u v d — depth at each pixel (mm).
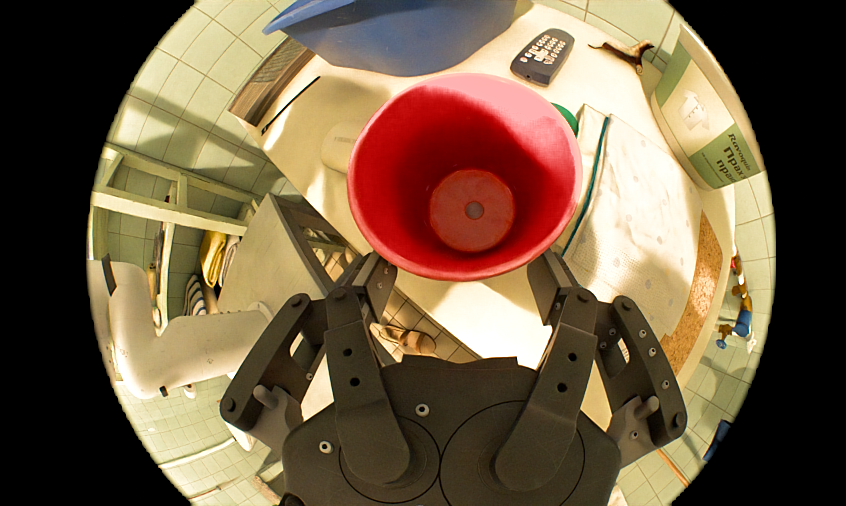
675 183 106
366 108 215
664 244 112
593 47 147
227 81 298
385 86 213
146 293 87
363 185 101
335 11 91
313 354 73
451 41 149
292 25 118
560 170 85
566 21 160
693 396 263
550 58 146
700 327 94
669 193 112
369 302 85
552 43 147
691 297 106
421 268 83
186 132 274
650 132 132
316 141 229
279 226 304
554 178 92
